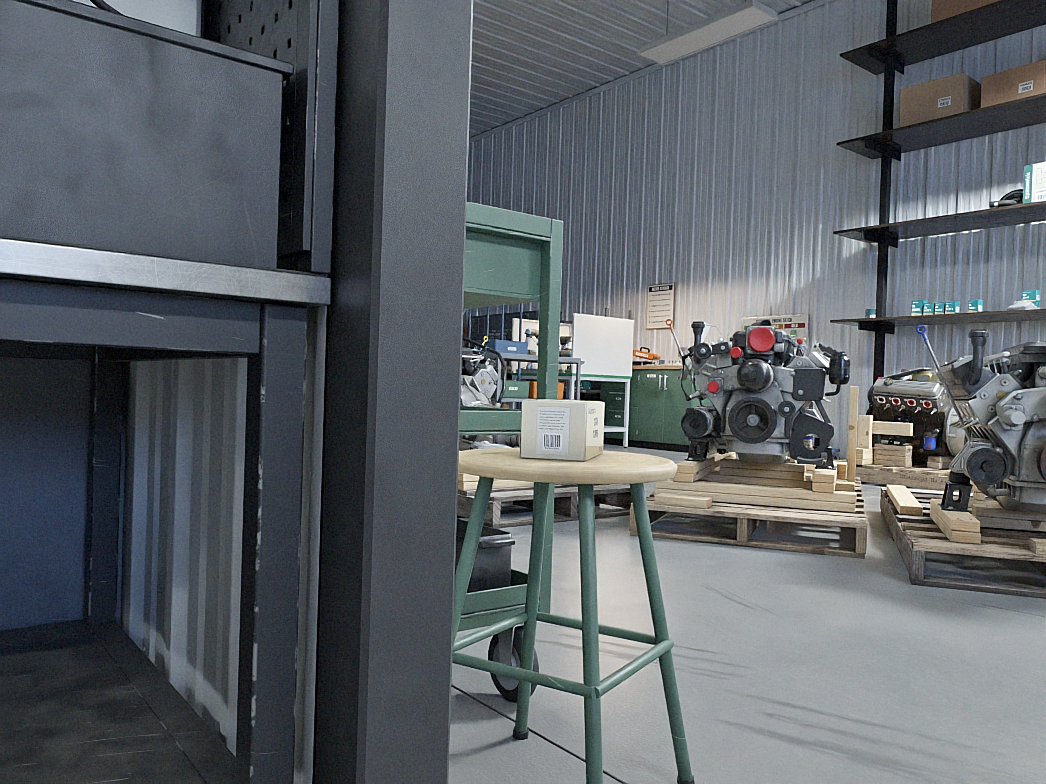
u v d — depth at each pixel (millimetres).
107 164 675
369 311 727
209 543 1141
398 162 732
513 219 1446
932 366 6936
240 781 790
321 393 805
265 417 769
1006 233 6499
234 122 739
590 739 991
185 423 1211
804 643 1958
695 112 9039
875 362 6957
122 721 1014
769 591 2472
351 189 761
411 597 753
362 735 729
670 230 9322
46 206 648
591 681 1004
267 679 778
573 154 10686
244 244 747
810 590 2502
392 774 746
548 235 1497
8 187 632
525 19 8520
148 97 693
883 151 6938
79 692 1103
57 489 1445
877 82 7374
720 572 2716
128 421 1546
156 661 1352
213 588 1102
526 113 11440
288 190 794
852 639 2003
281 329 777
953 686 1694
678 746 1210
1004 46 6541
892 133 6638
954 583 2581
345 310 766
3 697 1077
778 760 1321
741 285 8518
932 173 6969
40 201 646
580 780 1231
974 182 6701
